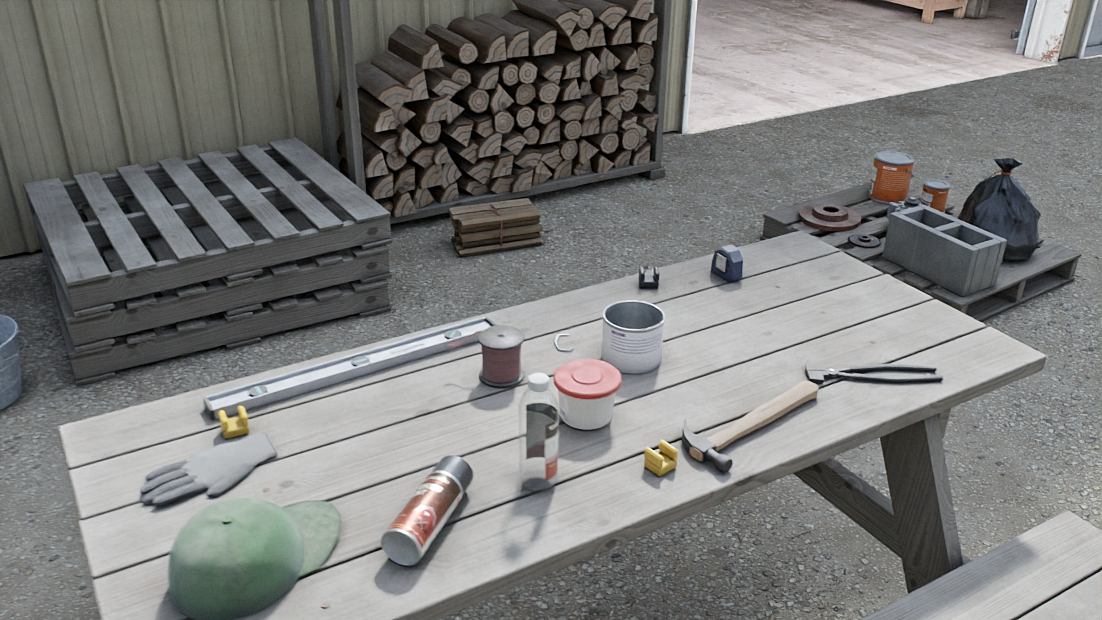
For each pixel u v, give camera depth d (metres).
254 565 1.352
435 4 4.541
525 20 4.473
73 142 3.993
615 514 1.567
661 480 1.644
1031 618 1.795
